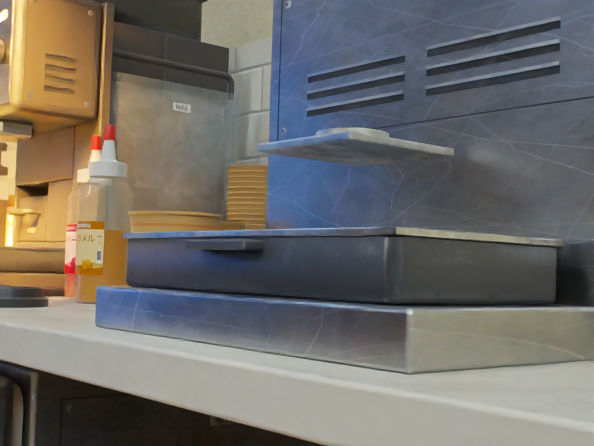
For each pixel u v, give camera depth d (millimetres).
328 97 683
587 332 478
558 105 523
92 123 1167
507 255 465
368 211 642
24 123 1167
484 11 570
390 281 412
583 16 513
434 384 356
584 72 511
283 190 720
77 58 1130
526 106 540
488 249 455
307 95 703
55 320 667
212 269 523
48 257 1116
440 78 596
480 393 334
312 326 435
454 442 313
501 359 428
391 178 626
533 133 535
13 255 1087
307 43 707
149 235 579
